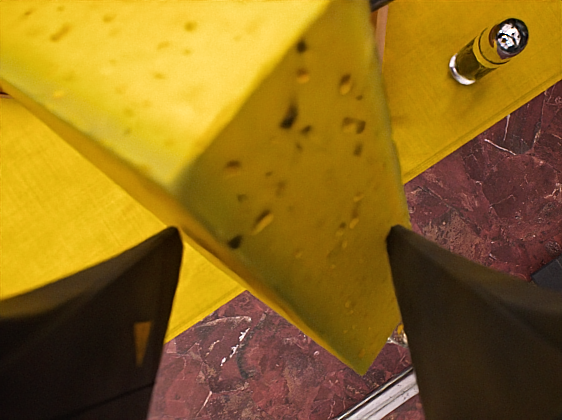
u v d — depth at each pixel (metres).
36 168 0.459
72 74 0.090
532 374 0.068
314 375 0.475
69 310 0.076
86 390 0.083
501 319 0.076
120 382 0.099
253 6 0.081
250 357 0.471
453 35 0.486
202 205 0.075
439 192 0.485
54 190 0.460
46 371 0.069
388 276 0.169
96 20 0.096
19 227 0.457
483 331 0.083
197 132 0.070
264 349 0.472
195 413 0.468
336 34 0.082
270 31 0.076
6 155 0.457
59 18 0.102
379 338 0.198
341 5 0.079
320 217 0.108
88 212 0.462
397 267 0.137
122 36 0.090
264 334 0.472
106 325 0.090
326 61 0.083
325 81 0.085
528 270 0.490
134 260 0.105
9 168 0.457
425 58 0.484
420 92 0.484
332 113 0.092
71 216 0.461
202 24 0.083
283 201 0.092
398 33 0.483
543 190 0.492
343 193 0.111
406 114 0.483
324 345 0.186
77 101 0.084
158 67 0.081
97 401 0.088
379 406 0.462
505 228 0.489
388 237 0.149
